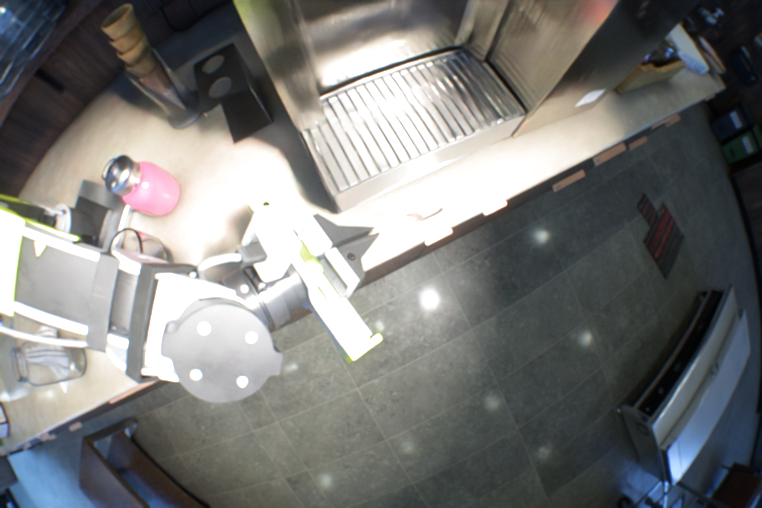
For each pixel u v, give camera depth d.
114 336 0.144
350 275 0.249
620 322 1.278
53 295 0.115
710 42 0.983
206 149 0.416
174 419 1.215
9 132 0.253
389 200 0.403
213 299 0.153
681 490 1.073
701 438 0.784
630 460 1.165
